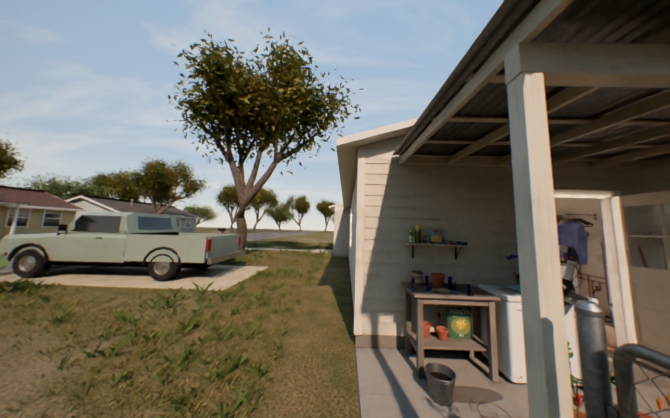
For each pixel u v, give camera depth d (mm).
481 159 2932
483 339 2534
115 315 3170
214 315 3399
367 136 2779
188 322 3051
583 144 2299
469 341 2391
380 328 2733
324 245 17417
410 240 2733
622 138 2070
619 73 891
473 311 2736
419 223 2886
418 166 2984
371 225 2890
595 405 613
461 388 2041
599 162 2800
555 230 816
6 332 2778
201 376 2115
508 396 1959
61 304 3658
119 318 3187
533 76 894
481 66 1232
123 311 3261
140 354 2425
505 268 2800
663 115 1686
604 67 893
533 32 865
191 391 1877
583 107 1620
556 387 751
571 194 2875
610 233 2889
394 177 2969
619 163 2894
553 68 897
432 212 2901
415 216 2894
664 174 2912
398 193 2936
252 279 5824
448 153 2816
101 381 1994
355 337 2937
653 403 1930
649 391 2078
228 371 2148
